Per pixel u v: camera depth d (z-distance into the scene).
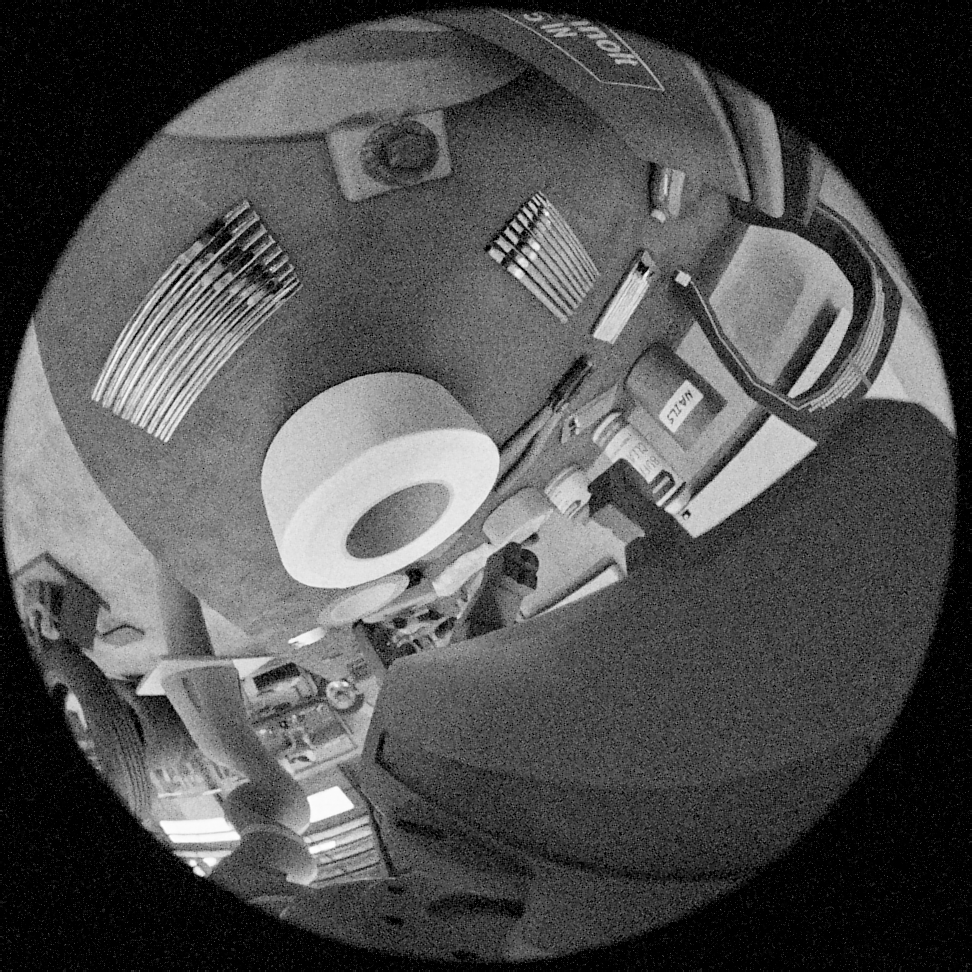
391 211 0.087
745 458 0.376
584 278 0.178
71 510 0.340
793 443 0.295
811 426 0.164
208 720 0.301
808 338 0.233
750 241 0.238
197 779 4.946
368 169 0.057
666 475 0.393
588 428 0.442
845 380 0.116
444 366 0.186
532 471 0.436
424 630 0.871
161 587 0.425
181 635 0.394
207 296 0.063
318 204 0.067
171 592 0.436
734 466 0.396
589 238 0.151
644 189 0.122
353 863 3.927
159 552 0.121
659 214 0.137
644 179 0.113
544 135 0.074
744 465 0.380
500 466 0.321
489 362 0.207
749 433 0.384
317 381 0.137
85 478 0.382
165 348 0.062
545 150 0.083
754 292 0.284
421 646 1.013
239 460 0.135
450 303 0.148
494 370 0.217
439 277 0.130
